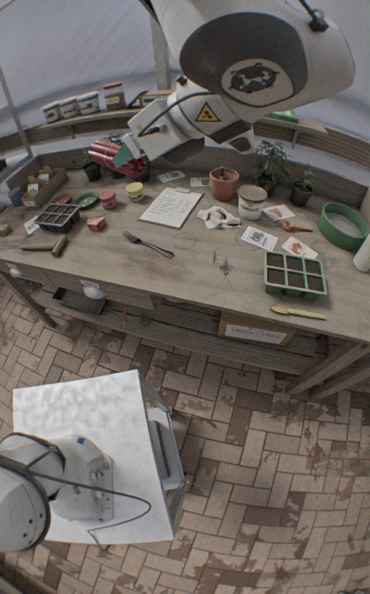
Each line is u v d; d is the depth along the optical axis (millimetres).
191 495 1013
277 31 68
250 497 983
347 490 910
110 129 952
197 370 1393
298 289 578
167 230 789
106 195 844
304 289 576
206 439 1179
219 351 1175
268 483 1016
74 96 769
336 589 518
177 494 667
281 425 1184
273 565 726
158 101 206
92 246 772
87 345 1501
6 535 98
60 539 323
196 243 750
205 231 778
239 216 816
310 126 606
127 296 776
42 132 995
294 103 158
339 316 591
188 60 99
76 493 322
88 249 766
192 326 1254
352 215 760
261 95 130
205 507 974
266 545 808
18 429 466
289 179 888
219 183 787
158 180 974
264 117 627
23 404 503
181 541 863
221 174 787
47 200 980
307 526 836
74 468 337
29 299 1272
